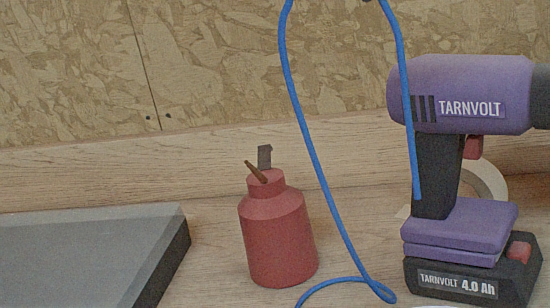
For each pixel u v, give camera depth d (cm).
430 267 62.1
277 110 87.4
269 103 87.2
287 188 69.2
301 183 89.1
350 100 84.9
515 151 81.5
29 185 98.0
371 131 83.9
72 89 91.8
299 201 68.6
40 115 94.7
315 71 84.1
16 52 90.9
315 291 68.9
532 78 51.5
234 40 84.2
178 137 89.5
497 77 52.3
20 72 92.2
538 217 73.4
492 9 76.6
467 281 60.6
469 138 57.7
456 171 60.2
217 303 70.1
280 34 43.7
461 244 59.5
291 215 67.5
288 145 87.0
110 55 88.4
